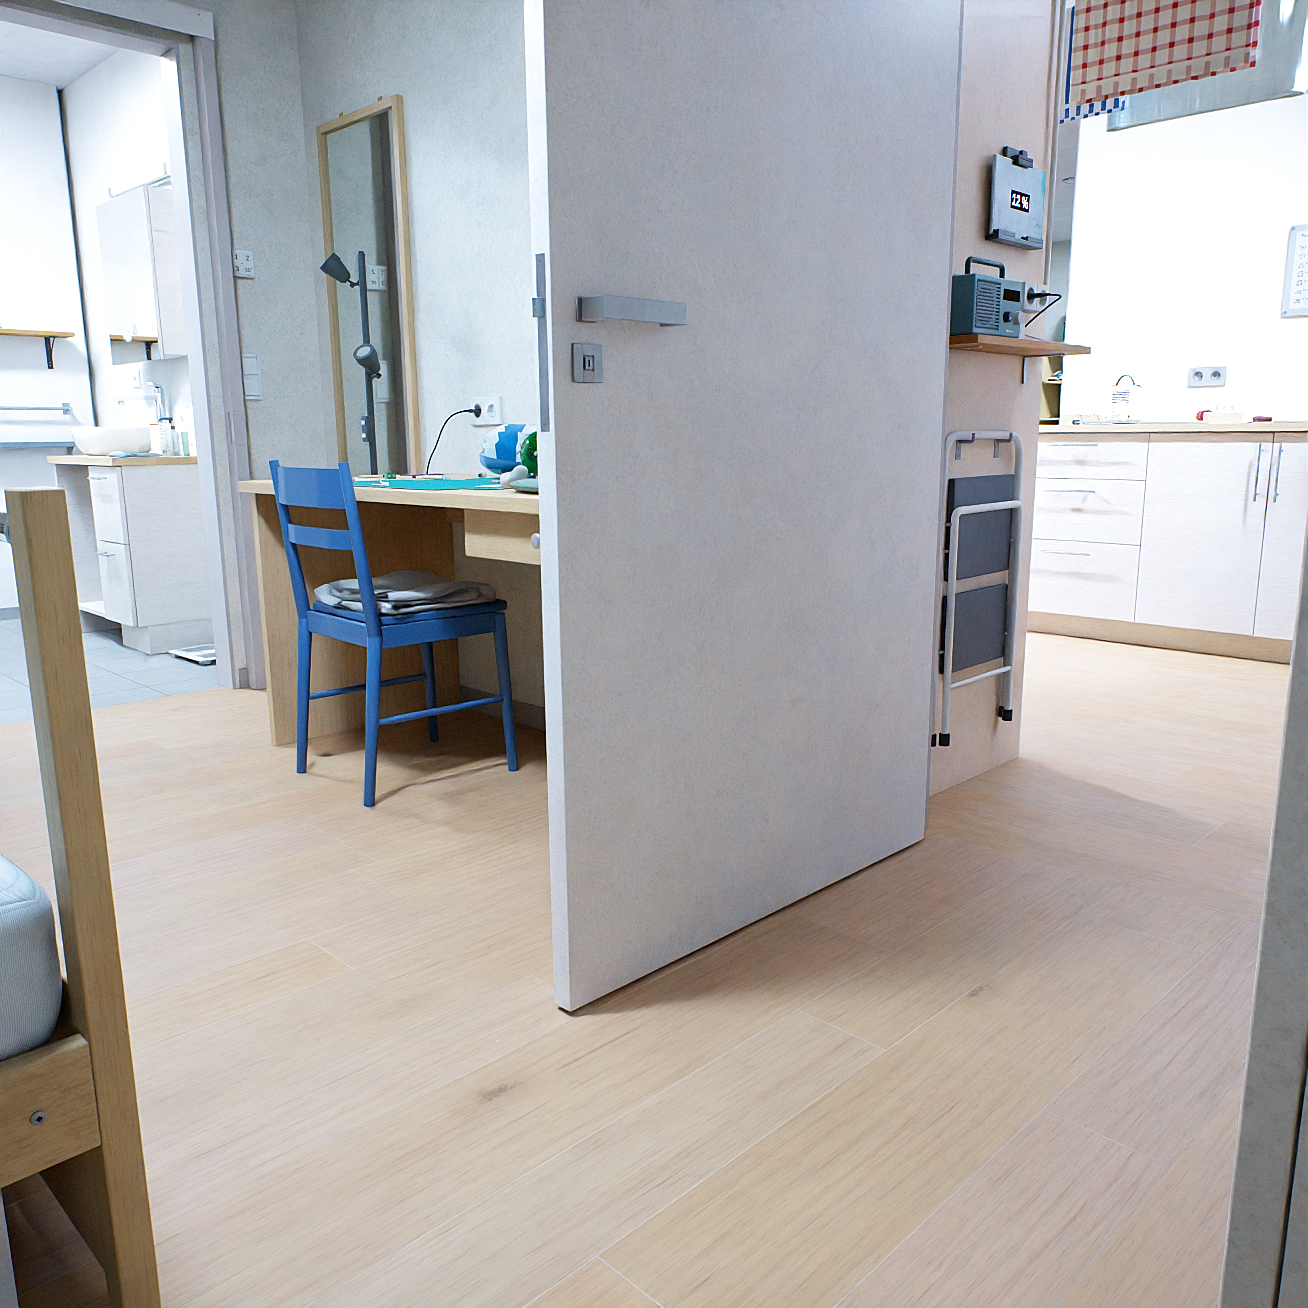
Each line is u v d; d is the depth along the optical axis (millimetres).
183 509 4490
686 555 1716
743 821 1913
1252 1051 404
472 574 3448
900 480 2115
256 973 1820
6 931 982
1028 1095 1471
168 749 3125
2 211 5118
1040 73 2570
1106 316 4923
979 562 2636
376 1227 1235
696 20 1575
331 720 3263
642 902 1755
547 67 1404
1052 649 4446
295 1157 1356
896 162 1963
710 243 1658
